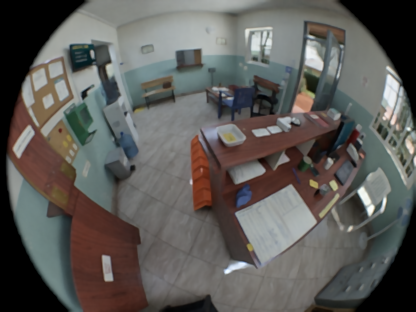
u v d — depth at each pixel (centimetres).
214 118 266.3
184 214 134.9
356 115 94.6
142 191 153.6
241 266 95.8
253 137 62.8
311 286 61.5
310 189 67.9
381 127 182.0
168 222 128.1
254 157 54.9
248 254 50.7
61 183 34.4
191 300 71.0
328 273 64.2
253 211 61.4
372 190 77.1
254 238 52.1
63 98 51.3
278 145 58.8
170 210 137.8
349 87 86.5
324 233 102.3
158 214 133.9
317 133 67.9
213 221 129.5
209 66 329.3
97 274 32.8
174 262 98.9
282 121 66.7
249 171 75.7
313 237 103.1
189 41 247.7
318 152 79.5
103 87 323.3
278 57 191.9
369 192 81.7
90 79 97.9
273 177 76.0
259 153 55.3
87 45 52.9
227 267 96.1
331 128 74.9
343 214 110.8
